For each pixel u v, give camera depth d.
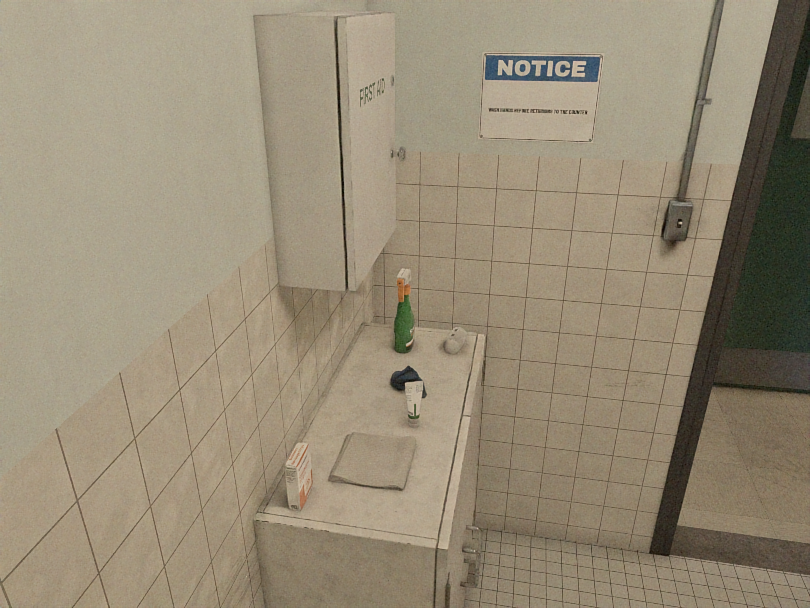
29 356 0.590
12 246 0.559
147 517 0.812
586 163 1.686
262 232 1.094
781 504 2.411
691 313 1.807
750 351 3.021
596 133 1.648
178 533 0.895
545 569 2.141
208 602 1.009
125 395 0.743
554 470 2.138
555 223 1.772
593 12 1.530
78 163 0.632
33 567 0.618
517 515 2.255
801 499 2.435
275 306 1.182
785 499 2.435
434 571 1.125
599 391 1.974
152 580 0.837
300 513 1.171
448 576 1.150
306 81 1.013
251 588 1.185
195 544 0.948
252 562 1.179
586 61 1.577
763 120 1.549
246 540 1.141
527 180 1.736
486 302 1.919
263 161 1.072
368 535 1.123
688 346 1.851
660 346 1.869
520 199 1.763
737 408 2.972
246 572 1.154
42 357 0.606
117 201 0.697
